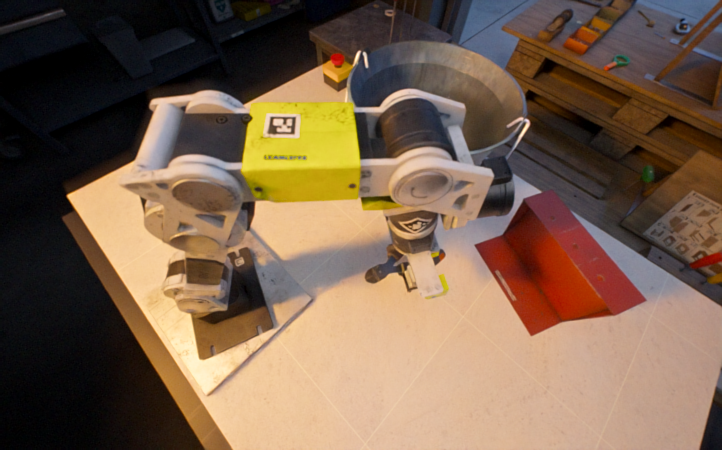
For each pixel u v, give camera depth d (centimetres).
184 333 47.9
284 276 53.7
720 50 122.1
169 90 202.5
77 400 109.9
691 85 107.7
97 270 54.1
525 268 58.2
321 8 255.2
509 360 49.5
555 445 43.8
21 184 157.3
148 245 56.8
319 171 17.6
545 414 45.7
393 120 19.6
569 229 43.1
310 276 55.3
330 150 18.0
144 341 48.4
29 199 152.9
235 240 25.7
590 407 46.6
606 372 49.3
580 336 52.1
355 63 52.0
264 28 249.7
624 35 124.5
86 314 125.5
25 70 174.3
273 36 244.1
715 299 88.3
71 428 105.5
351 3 277.7
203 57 195.1
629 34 125.2
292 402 44.8
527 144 122.3
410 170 17.5
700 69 113.7
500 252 59.7
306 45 239.7
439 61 57.7
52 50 139.9
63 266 135.7
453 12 217.7
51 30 135.6
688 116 101.4
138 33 202.4
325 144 18.3
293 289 52.6
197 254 27.5
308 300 51.7
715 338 53.2
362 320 51.6
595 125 140.3
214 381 44.7
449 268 57.6
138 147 174.8
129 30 161.3
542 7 134.0
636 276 58.7
